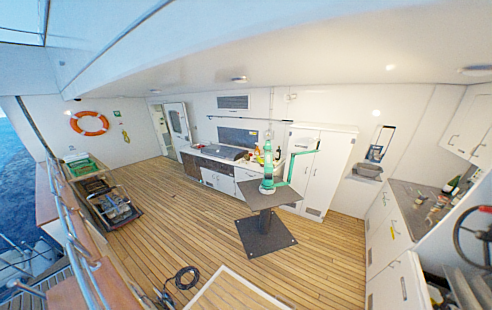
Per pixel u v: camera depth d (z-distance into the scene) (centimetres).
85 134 303.2
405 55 54.2
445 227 70.5
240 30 35.5
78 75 132.2
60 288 69.4
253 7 31.2
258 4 30.4
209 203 246.2
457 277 61.4
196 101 286.8
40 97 236.0
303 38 45.7
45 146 260.2
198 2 37.4
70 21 102.5
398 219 113.3
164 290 120.2
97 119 320.5
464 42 35.3
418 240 83.3
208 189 286.7
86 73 116.1
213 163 240.8
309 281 130.1
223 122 271.7
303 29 31.9
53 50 178.6
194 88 207.6
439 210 102.8
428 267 82.9
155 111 410.3
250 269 143.2
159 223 202.4
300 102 184.8
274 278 134.2
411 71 79.6
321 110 175.6
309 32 41.2
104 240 164.3
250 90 215.0
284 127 211.5
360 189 189.0
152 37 53.4
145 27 53.1
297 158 176.7
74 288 70.6
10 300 99.6
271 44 51.6
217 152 238.9
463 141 95.5
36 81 221.8
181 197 261.8
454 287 57.3
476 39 32.4
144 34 55.1
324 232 185.9
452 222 67.8
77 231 111.1
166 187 293.1
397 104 134.3
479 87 87.0
